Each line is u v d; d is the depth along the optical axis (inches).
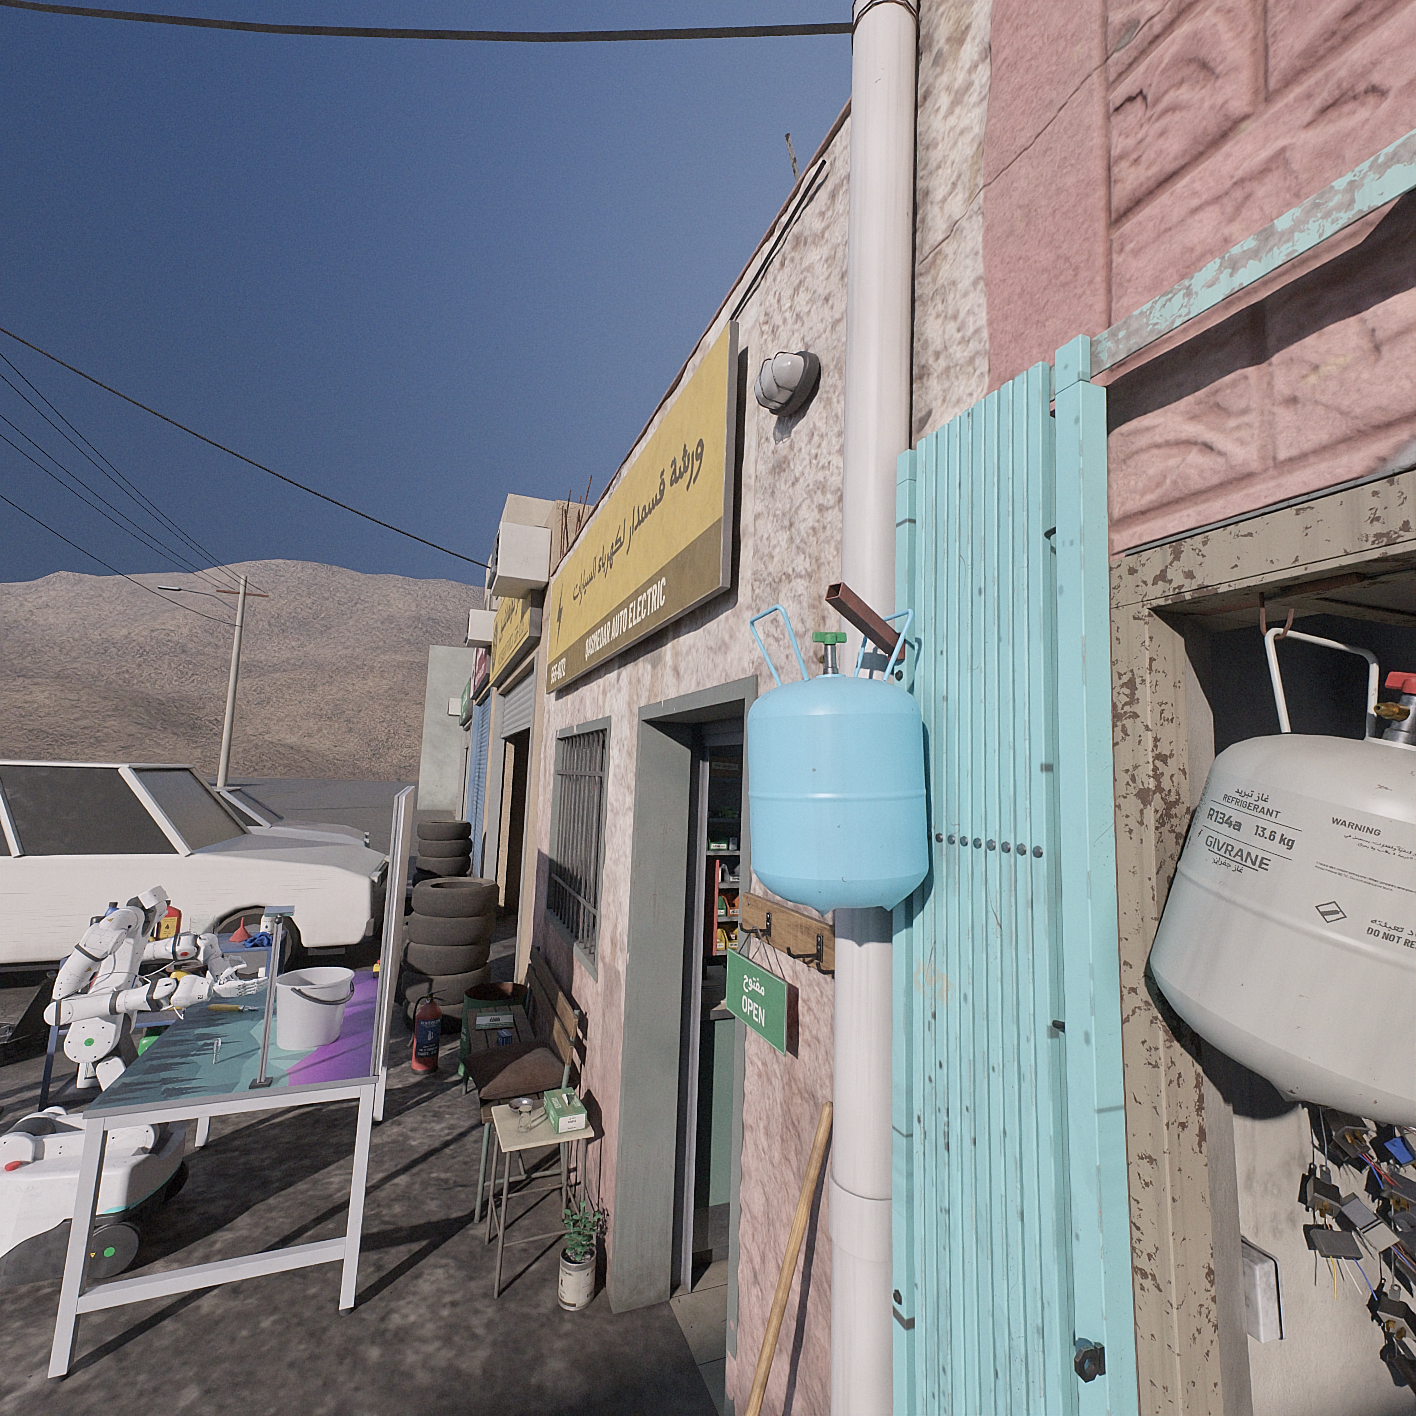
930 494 41.23
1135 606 32.53
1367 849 22.20
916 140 51.31
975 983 35.27
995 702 35.31
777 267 72.49
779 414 66.42
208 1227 115.00
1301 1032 22.97
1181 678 32.46
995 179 43.25
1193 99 31.91
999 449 36.68
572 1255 102.48
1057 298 37.99
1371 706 28.31
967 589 37.74
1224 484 29.43
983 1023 34.62
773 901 63.93
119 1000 105.71
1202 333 30.85
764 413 73.46
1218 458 29.55
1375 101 25.67
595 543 135.49
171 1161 112.71
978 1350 33.92
